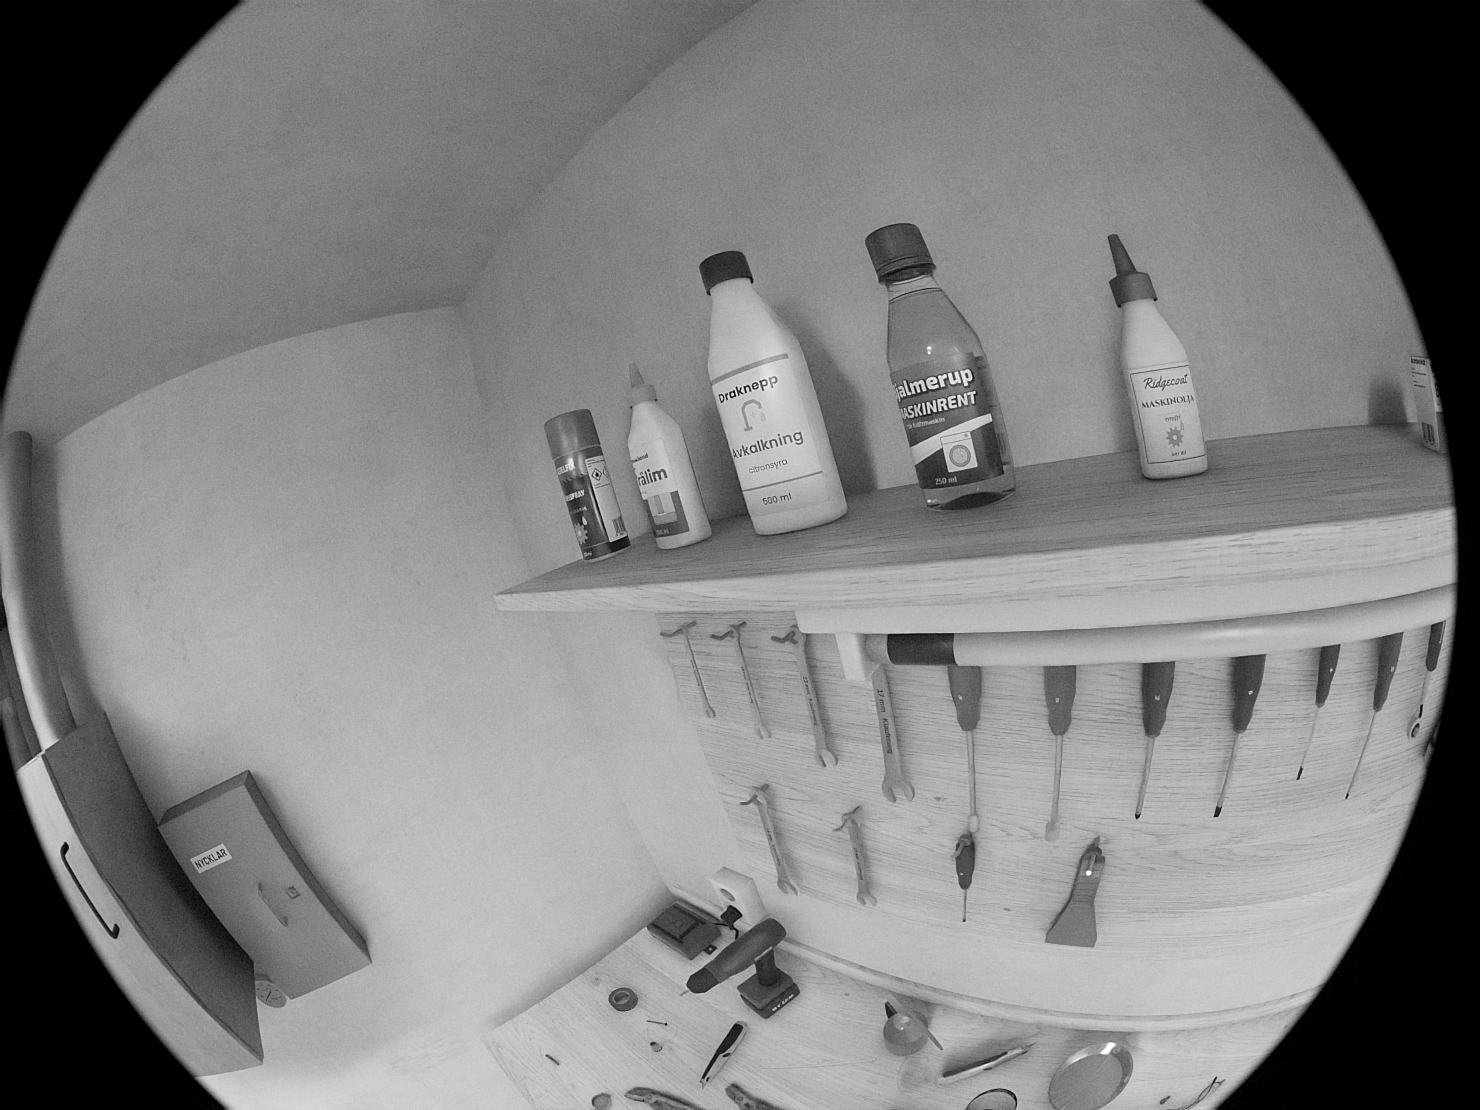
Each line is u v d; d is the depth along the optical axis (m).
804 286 0.441
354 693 0.750
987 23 0.197
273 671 0.638
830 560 0.257
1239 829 0.235
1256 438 0.200
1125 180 0.209
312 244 0.462
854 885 0.630
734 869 0.902
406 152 0.397
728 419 0.372
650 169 0.498
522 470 0.923
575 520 0.555
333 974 0.502
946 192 0.317
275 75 0.138
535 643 1.029
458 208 0.584
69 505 0.280
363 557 0.788
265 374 0.632
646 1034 0.708
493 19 0.240
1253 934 0.190
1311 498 0.095
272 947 0.430
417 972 0.693
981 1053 0.466
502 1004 0.803
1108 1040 0.342
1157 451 0.193
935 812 0.496
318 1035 0.444
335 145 0.307
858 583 0.231
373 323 0.792
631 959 0.940
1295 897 0.151
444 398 0.912
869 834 0.576
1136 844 0.327
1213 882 0.253
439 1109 0.548
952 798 0.475
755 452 0.365
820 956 0.799
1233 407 0.220
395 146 0.374
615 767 1.087
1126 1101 0.185
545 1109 0.494
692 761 0.850
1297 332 0.148
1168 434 0.185
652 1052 0.658
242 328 0.523
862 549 0.260
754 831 0.746
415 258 0.665
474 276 0.833
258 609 0.629
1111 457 0.292
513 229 0.720
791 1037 0.647
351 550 0.772
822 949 0.809
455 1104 0.589
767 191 0.422
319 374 0.717
